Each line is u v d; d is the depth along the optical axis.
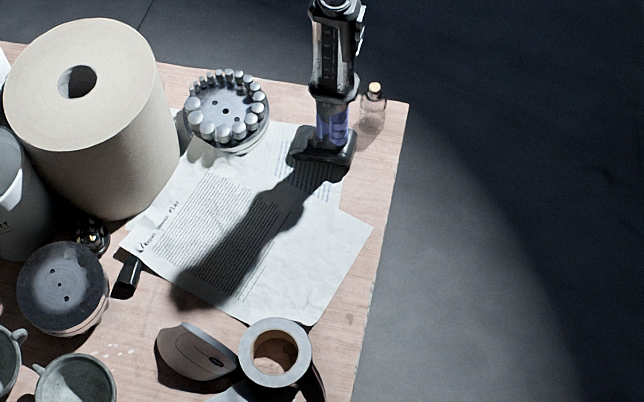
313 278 1.089
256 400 1.003
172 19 2.320
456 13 2.337
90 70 1.007
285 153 1.175
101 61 1.001
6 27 2.318
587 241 2.011
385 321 1.916
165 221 1.125
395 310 1.929
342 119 1.062
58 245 1.049
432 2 2.354
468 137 2.145
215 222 1.124
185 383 1.023
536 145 2.136
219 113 1.173
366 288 1.085
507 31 2.310
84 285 1.024
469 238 2.014
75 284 1.025
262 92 1.159
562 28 2.321
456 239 2.012
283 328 1.019
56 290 1.020
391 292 1.949
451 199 2.062
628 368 1.859
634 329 1.904
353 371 1.033
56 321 1.001
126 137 0.972
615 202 2.062
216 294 1.078
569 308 1.930
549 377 1.852
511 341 1.893
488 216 2.041
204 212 1.131
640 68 2.262
